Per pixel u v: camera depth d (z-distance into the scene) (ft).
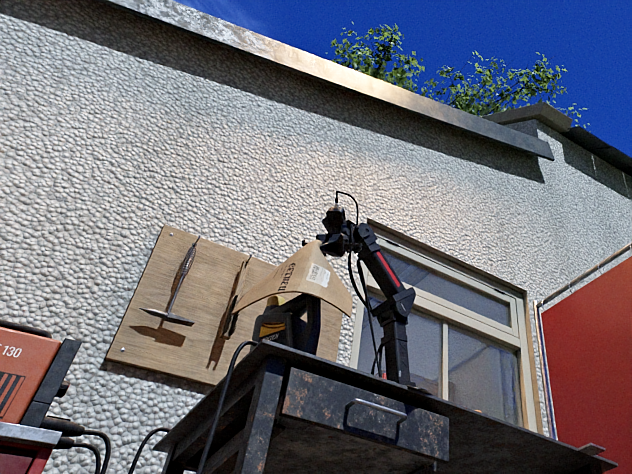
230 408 4.458
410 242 9.092
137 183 6.913
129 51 7.896
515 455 5.376
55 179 6.433
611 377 7.537
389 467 4.638
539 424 8.541
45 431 3.908
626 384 7.322
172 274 6.477
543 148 12.281
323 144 9.015
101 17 7.954
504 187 11.269
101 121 7.097
